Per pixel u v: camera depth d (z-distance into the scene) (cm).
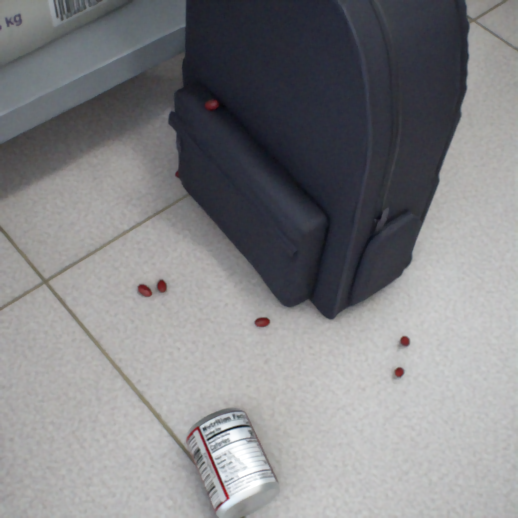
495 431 79.8
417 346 85.1
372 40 58.6
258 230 80.2
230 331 84.4
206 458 70.1
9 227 90.4
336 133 65.6
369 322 86.4
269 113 73.6
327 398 80.6
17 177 94.9
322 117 66.1
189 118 81.6
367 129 61.9
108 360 81.5
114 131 100.6
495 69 113.5
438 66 63.4
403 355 84.3
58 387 79.1
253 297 87.2
